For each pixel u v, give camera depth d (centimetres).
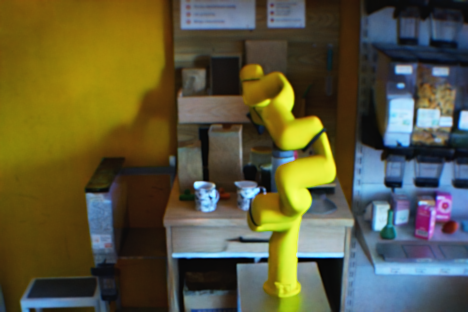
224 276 277.8
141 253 275.0
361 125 270.6
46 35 258.5
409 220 286.3
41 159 286.3
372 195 286.6
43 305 286.5
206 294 266.5
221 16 252.7
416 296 311.3
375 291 310.3
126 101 273.5
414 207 289.0
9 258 310.9
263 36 256.7
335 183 257.7
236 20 253.5
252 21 253.6
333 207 245.0
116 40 260.2
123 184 284.6
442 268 248.0
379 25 249.6
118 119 277.4
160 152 284.9
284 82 194.7
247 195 243.6
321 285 229.4
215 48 259.4
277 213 199.1
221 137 251.6
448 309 314.7
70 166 288.0
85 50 262.1
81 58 263.8
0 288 317.6
